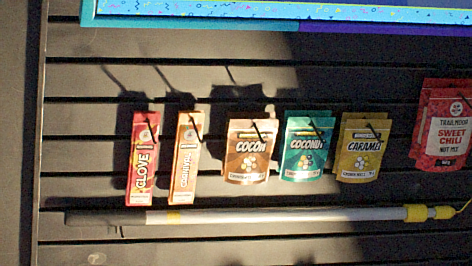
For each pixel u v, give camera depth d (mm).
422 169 1960
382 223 2100
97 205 1927
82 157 1867
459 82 1932
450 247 2189
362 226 2101
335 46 1872
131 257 2006
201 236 2019
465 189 2116
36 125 1810
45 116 1808
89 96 1809
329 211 2013
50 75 1770
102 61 1798
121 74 1801
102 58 1795
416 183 2077
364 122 1906
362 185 2047
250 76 1863
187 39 1796
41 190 1882
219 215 1955
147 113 1825
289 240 2075
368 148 1930
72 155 1860
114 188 1917
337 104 1937
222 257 2058
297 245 2086
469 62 1958
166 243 2009
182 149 1863
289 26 1477
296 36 1843
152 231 1986
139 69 1804
